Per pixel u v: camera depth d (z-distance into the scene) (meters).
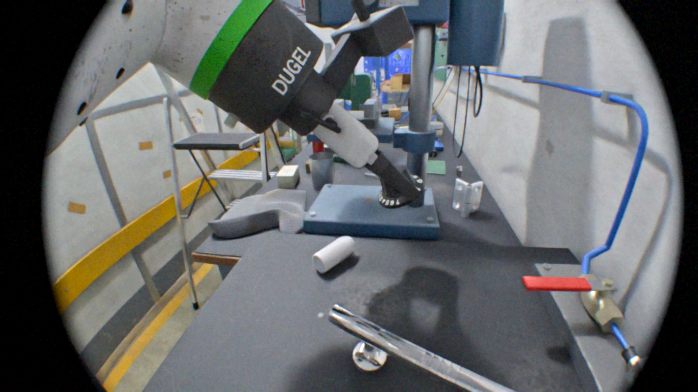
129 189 1.303
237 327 0.284
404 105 2.337
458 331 0.275
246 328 0.283
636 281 0.266
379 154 0.247
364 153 0.238
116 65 0.115
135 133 1.317
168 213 1.561
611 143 0.319
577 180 0.396
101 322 1.124
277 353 0.257
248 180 1.420
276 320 0.292
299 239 0.427
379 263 0.373
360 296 0.321
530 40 0.548
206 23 0.168
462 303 0.308
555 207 0.458
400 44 0.207
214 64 0.183
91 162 1.083
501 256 0.379
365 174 0.917
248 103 0.207
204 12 0.165
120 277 1.252
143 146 1.374
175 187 1.335
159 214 1.492
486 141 0.869
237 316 0.297
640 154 0.237
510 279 0.338
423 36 0.496
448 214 0.690
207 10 0.165
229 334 0.275
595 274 0.342
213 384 0.227
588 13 0.343
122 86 1.208
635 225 0.275
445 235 0.609
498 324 0.280
